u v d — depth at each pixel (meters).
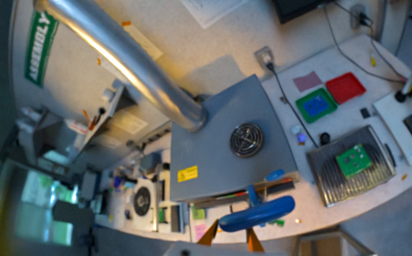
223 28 0.538
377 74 0.392
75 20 0.213
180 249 0.070
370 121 0.371
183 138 0.567
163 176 0.888
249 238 0.118
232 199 0.454
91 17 0.231
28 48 0.366
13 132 0.971
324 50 0.618
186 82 0.758
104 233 2.614
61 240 2.181
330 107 0.499
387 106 0.325
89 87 0.673
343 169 0.328
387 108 0.324
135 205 0.915
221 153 0.434
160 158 1.018
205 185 0.414
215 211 0.607
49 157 1.369
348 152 0.336
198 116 0.495
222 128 0.475
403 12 0.251
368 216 0.642
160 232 0.695
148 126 1.039
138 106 0.859
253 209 0.128
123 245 2.053
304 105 0.576
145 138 1.015
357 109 0.421
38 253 1.458
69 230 2.526
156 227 0.575
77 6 0.198
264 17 0.499
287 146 0.327
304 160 0.490
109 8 0.392
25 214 1.673
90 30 0.244
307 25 0.514
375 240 0.512
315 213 0.381
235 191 0.377
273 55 0.656
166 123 0.935
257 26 0.533
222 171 0.403
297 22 0.507
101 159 1.471
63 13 0.189
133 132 1.080
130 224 0.896
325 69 0.575
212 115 0.529
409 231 0.339
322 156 0.412
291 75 0.686
